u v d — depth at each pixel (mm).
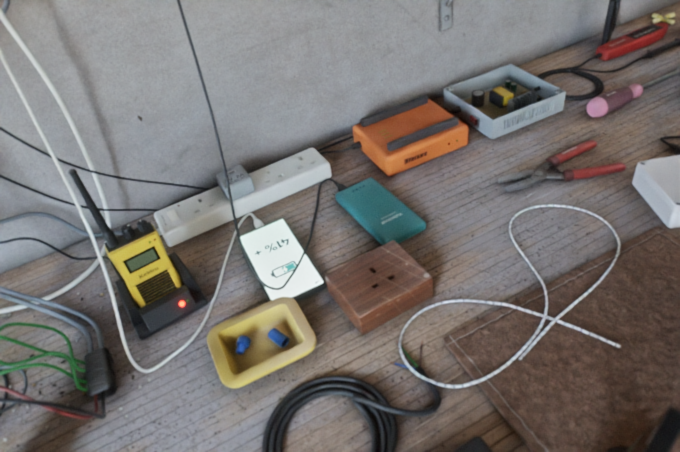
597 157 780
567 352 543
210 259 727
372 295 595
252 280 685
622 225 672
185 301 644
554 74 981
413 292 600
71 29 640
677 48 991
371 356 575
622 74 948
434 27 886
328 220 754
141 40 684
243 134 828
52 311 676
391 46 867
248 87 789
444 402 524
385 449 492
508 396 515
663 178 673
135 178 785
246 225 770
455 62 949
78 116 698
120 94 708
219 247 742
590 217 690
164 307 634
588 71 971
